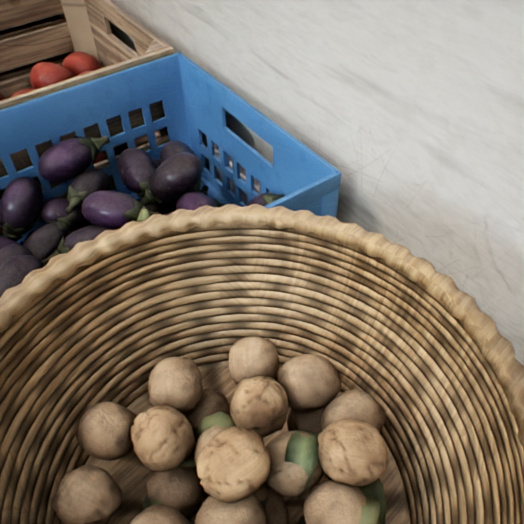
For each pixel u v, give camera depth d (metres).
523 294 0.431
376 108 0.473
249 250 0.352
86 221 0.658
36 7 0.836
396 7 0.406
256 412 0.295
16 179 0.626
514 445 0.250
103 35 0.846
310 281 0.355
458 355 0.295
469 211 0.438
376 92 0.464
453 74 0.391
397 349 0.334
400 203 0.504
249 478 0.256
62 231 0.612
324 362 0.320
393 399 0.341
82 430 0.302
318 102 0.536
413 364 0.326
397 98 0.447
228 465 0.256
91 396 0.345
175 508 0.277
